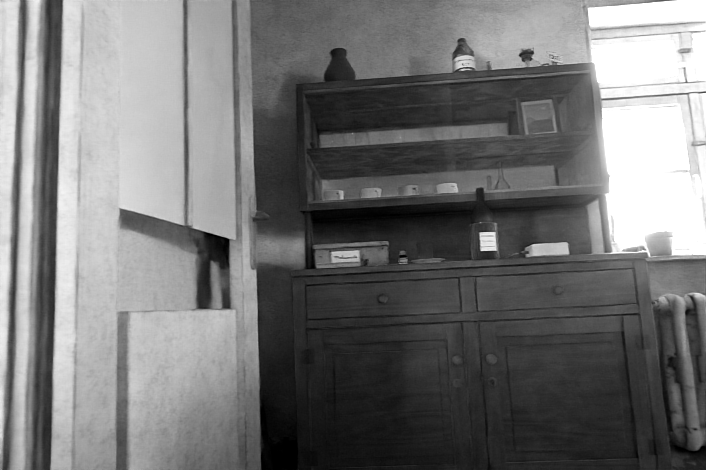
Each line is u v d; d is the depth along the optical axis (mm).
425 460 1720
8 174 934
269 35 2425
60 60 1019
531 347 1741
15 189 936
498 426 1711
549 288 1758
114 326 1016
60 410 901
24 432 884
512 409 1719
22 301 914
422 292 1783
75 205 944
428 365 1754
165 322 1201
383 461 1728
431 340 1769
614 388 1708
